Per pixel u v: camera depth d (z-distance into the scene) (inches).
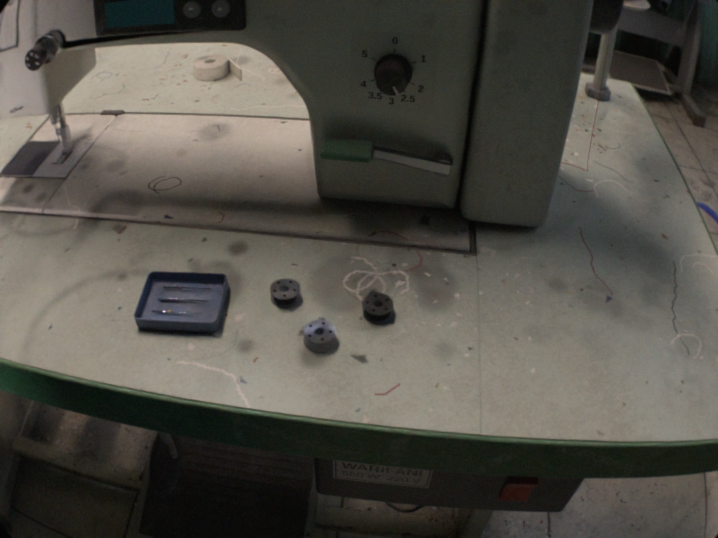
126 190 20.45
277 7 15.58
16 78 17.44
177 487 39.17
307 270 17.75
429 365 15.30
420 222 19.42
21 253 17.99
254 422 14.28
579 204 20.58
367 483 17.15
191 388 14.53
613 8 14.54
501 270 17.96
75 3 15.64
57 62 18.27
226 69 27.33
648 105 94.69
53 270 17.44
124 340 15.55
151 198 20.10
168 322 15.59
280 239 18.74
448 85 16.61
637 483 43.95
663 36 92.89
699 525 39.60
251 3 15.56
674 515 41.07
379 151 17.71
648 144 24.18
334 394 14.58
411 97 16.99
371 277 17.60
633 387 14.75
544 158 17.39
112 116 24.56
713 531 38.35
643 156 23.37
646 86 93.45
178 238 18.67
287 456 40.71
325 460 16.51
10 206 19.83
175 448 24.56
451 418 14.13
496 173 17.97
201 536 37.22
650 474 14.27
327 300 16.89
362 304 16.81
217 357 15.29
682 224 20.04
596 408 14.30
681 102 97.76
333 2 15.34
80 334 15.61
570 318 16.57
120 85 27.00
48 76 17.89
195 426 14.83
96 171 21.36
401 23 15.54
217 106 25.09
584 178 21.82
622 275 17.94
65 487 42.14
